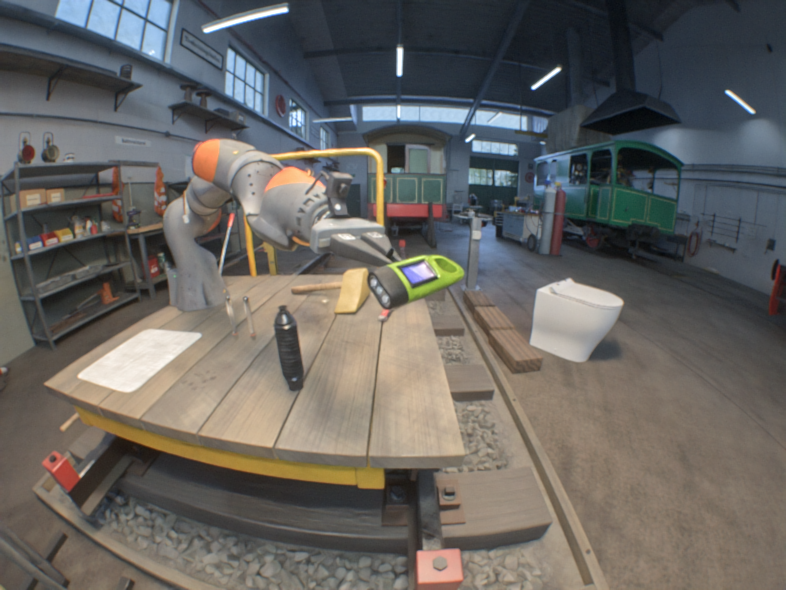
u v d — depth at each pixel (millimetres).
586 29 5814
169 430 416
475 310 2298
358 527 615
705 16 2544
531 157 15395
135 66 2169
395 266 324
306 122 9975
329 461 416
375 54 8713
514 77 9440
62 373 483
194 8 2719
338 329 840
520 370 1549
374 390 590
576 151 6100
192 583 429
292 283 1303
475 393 1199
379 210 1332
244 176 533
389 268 318
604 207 5355
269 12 2795
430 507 560
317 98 10699
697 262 5654
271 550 586
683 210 5995
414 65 9336
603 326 1440
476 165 16012
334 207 418
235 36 4162
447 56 8682
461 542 600
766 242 3215
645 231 5160
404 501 656
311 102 9982
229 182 566
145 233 2569
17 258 1260
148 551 476
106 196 2014
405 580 535
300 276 1423
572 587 465
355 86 10788
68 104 1436
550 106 11044
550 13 5627
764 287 3371
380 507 677
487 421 1068
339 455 409
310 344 749
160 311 948
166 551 487
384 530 609
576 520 633
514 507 648
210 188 747
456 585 345
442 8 6272
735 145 3564
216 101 4236
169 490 621
